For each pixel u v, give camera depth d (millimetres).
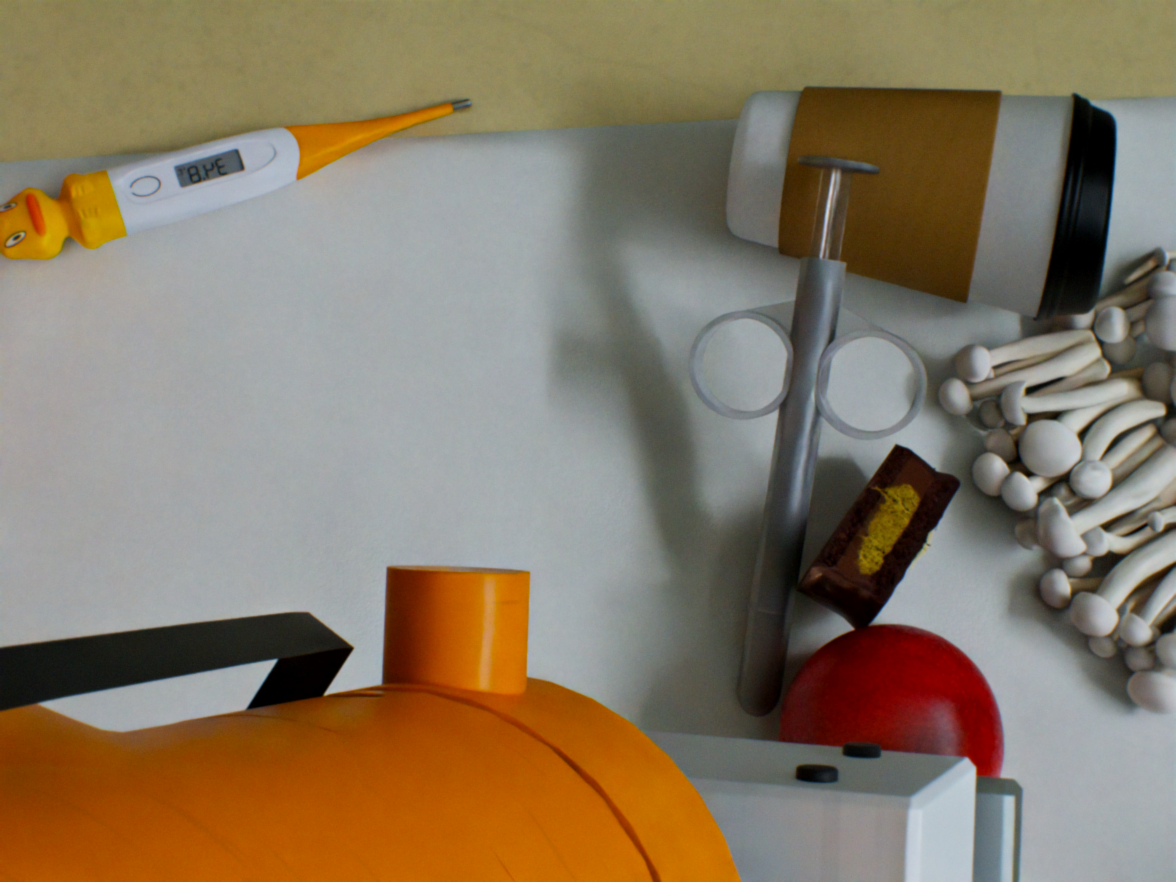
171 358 557
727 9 599
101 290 562
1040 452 538
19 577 536
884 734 478
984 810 300
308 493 547
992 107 524
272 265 566
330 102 584
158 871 144
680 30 596
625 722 247
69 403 551
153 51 586
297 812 167
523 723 225
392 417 554
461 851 182
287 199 572
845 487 554
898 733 477
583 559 545
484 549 544
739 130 538
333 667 233
